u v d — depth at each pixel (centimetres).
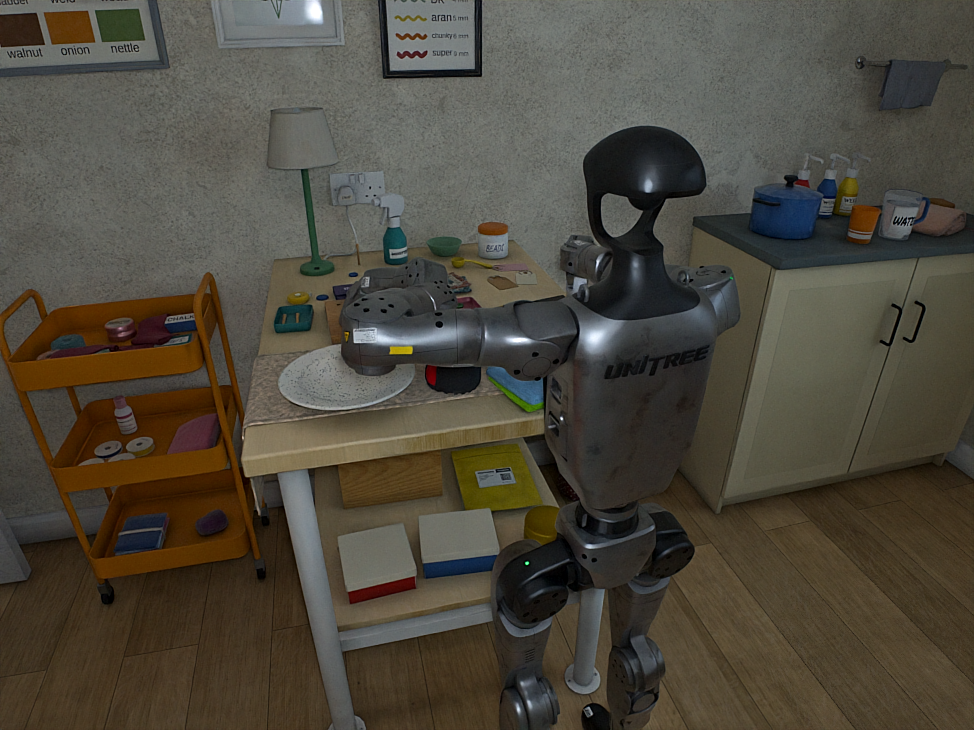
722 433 195.5
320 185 166.0
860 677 150.6
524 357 70.1
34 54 135.4
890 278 173.9
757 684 149.8
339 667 125.6
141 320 165.5
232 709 144.1
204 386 183.9
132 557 161.2
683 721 141.8
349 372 110.8
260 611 169.8
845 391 190.5
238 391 176.7
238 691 148.3
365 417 100.6
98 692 146.9
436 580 139.2
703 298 76.0
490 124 169.7
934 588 175.0
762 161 195.6
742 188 198.4
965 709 141.8
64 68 137.8
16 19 131.3
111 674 151.4
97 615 167.3
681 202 195.3
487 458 175.0
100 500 192.4
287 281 155.7
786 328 172.4
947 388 203.1
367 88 157.8
